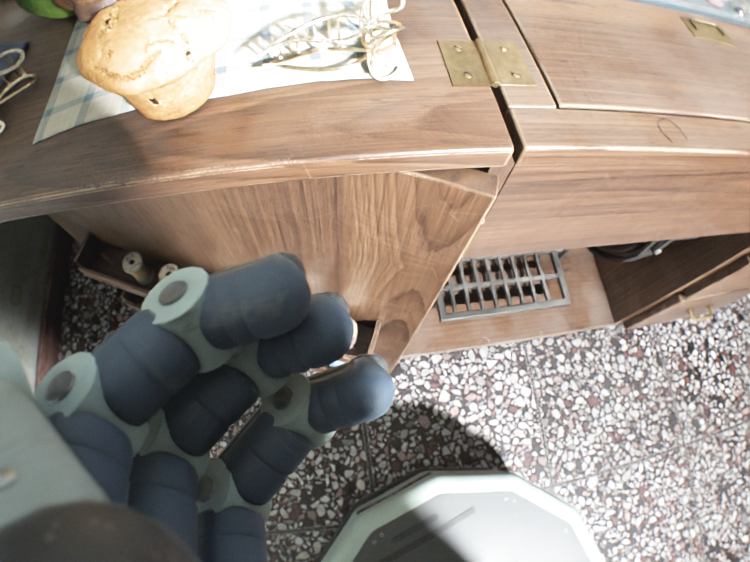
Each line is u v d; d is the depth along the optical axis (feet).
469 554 1.906
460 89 0.792
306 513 2.655
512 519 1.977
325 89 0.775
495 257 2.900
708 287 2.107
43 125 0.728
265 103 0.757
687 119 0.817
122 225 1.562
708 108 0.842
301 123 0.740
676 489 2.745
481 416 2.954
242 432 0.256
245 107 0.752
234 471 0.237
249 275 0.192
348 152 0.719
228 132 0.728
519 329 2.948
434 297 1.323
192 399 0.219
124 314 3.114
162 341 0.183
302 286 0.198
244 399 0.233
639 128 0.788
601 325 2.983
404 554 1.901
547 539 1.935
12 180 0.679
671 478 2.780
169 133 0.725
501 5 0.920
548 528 1.958
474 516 1.982
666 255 2.376
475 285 2.810
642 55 0.894
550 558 1.896
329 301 0.238
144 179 0.688
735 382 3.090
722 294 2.383
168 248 1.650
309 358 0.230
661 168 0.975
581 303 3.044
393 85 0.787
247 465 0.238
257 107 0.753
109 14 0.589
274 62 0.762
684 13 1.016
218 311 0.191
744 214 1.322
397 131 0.742
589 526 2.652
